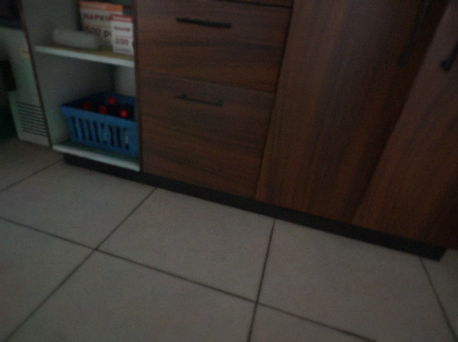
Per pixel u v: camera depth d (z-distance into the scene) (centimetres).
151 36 87.1
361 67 74.3
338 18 70.9
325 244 100.9
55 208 103.8
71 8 115.0
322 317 75.6
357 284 86.5
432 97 72.6
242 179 100.7
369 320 76.2
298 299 79.8
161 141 103.7
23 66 122.0
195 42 84.0
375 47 71.4
